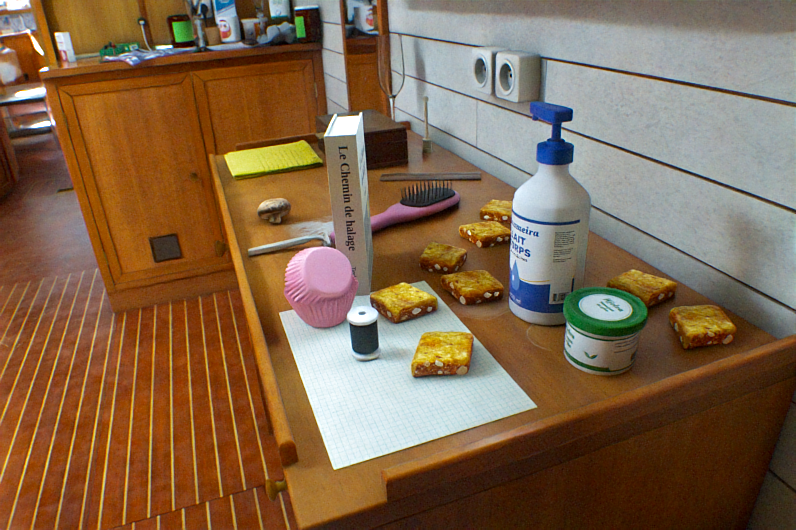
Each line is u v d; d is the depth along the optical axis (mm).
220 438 1517
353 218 589
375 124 1078
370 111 1192
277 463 1428
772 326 526
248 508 1304
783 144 480
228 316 2090
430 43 1134
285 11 2272
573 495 451
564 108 493
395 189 948
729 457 517
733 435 503
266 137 2088
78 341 1981
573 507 458
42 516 1298
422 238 763
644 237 669
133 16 2180
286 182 1012
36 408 1657
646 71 613
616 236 718
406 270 681
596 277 642
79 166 1908
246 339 1947
